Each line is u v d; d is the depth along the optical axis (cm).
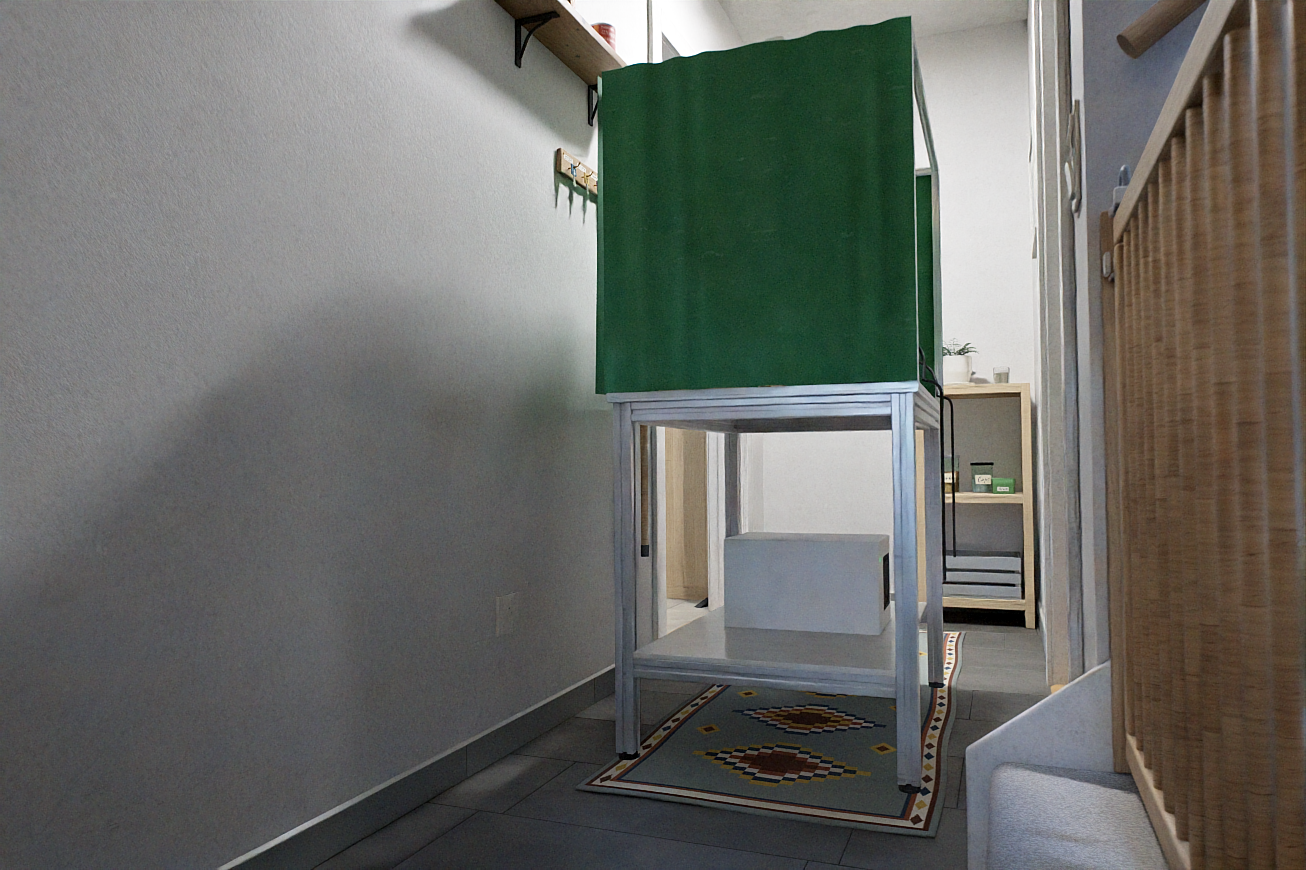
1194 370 74.4
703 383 181.0
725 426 259.0
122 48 112.7
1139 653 112.7
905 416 169.4
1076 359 153.8
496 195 195.7
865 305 168.7
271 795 133.1
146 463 114.8
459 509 180.2
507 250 199.6
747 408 181.0
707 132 180.5
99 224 109.4
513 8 199.3
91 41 108.8
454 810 162.8
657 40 284.5
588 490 236.1
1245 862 65.9
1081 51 133.6
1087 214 130.7
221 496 125.6
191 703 120.4
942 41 382.7
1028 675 261.9
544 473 213.7
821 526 396.5
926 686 247.6
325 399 145.2
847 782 173.6
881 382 184.3
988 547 371.3
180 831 118.4
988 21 372.6
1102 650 128.6
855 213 170.4
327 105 146.9
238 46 129.9
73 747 105.1
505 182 199.4
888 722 213.6
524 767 185.7
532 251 210.3
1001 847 102.1
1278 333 53.7
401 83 165.3
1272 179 54.0
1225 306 67.1
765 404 178.8
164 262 117.8
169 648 117.4
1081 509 149.6
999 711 224.4
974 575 344.8
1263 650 59.7
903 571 169.6
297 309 139.8
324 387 145.1
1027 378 367.4
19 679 99.5
